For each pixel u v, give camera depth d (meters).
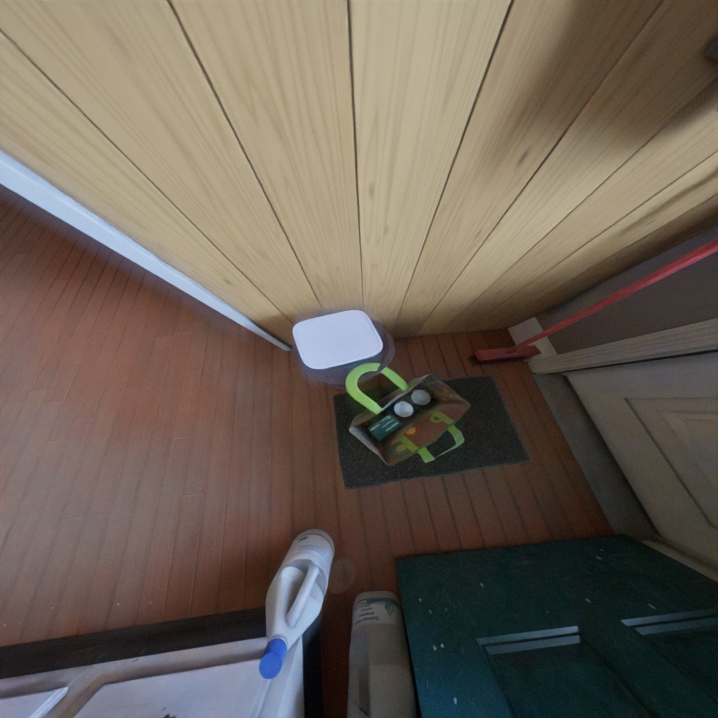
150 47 0.141
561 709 0.301
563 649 0.375
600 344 0.612
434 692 0.328
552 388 0.828
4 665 0.494
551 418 0.786
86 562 0.609
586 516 0.664
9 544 0.624
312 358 0.415
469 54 0.158
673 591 0.453
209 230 0.285
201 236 0.293
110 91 0.158
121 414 0.779
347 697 0.512
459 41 0.152
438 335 0.929
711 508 0.528
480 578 0.521
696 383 0.513
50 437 0.745
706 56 0.172
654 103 0.199
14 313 0.958
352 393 0.494
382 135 0.201
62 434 0.750
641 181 0.280
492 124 0.202
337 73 0.161
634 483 0.674
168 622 0.557
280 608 0.424
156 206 0.246
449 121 0.196
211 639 0.503
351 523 0.651
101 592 0.583
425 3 0.136
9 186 0.201
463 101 0.184
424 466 0.712
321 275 0.411
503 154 0.229
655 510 0.633
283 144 0.200
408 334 0.877
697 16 0.152
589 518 0.663
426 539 0.637
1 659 0.508
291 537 0.636
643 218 0.349
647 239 0.407
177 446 0.737
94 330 0.925
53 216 1.237
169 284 1.034
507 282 0.519
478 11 0.140
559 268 0.479
